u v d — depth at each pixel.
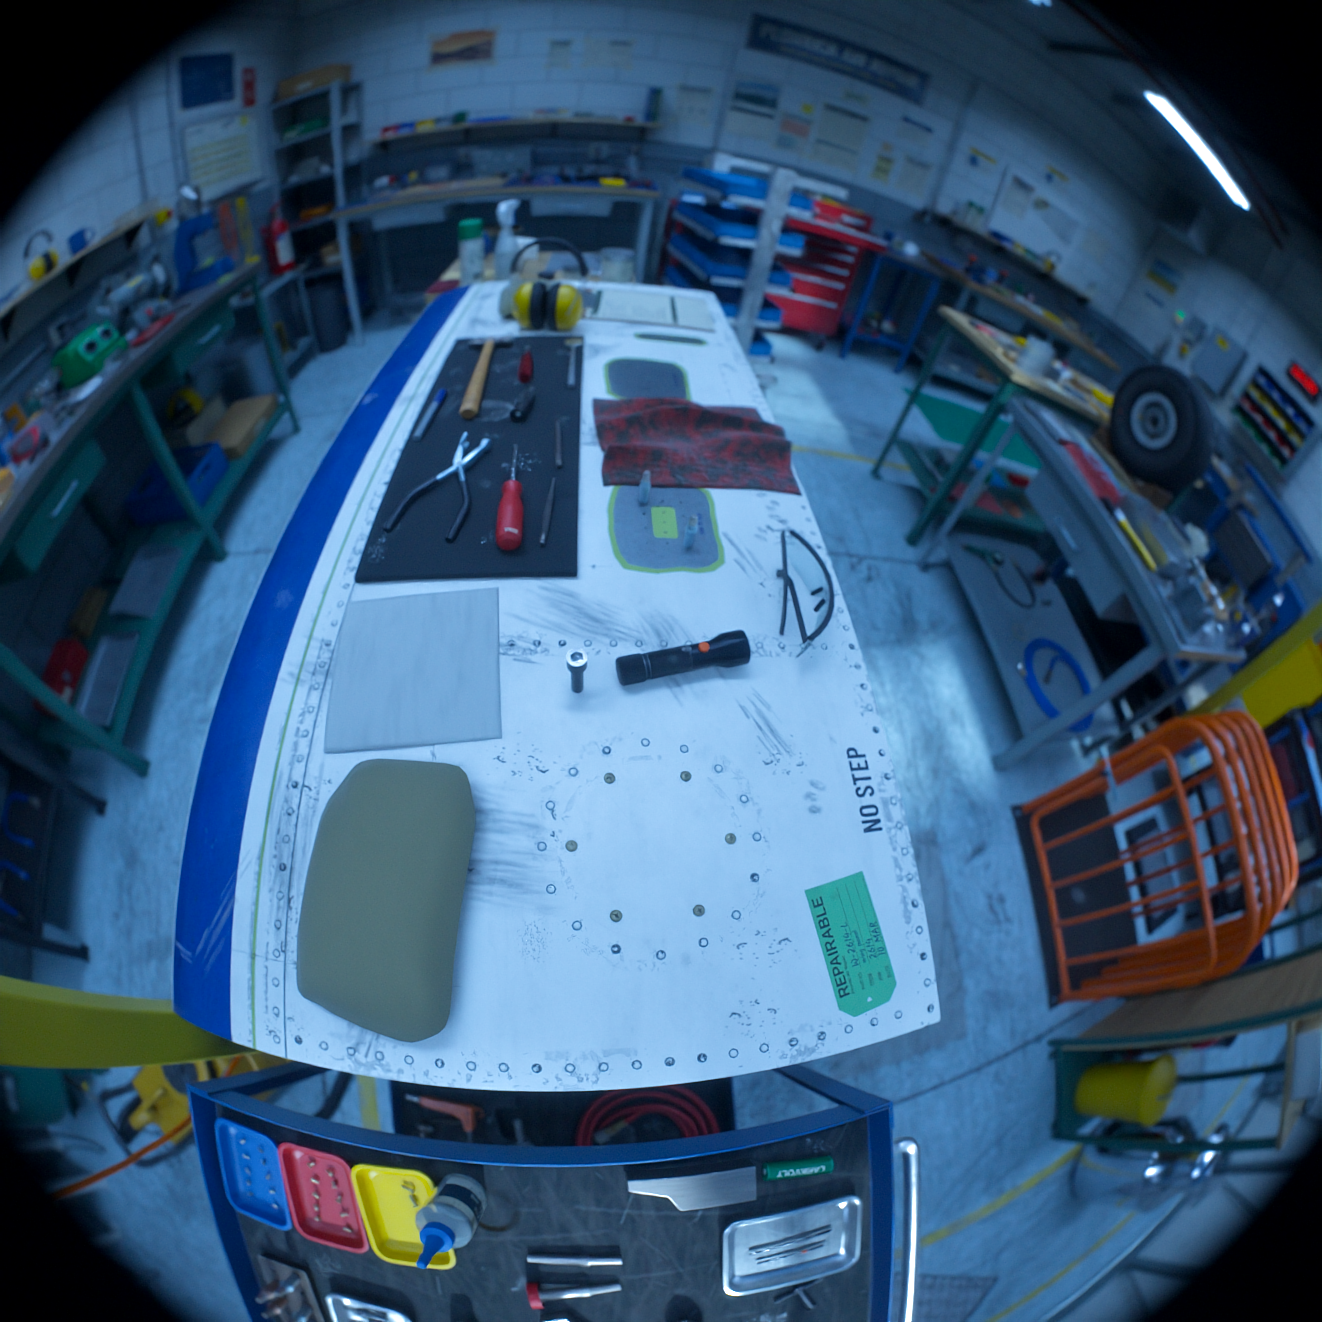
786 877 0.402
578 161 2.028
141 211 0.578
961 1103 0.916
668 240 2.492
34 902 0.526
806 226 1.900
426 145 1.717
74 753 0.966
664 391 0.758
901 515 2.061
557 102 1.638
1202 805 1.243
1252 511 1.686
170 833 0.973
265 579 0.508
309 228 1.944
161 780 1.036
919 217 2.243
